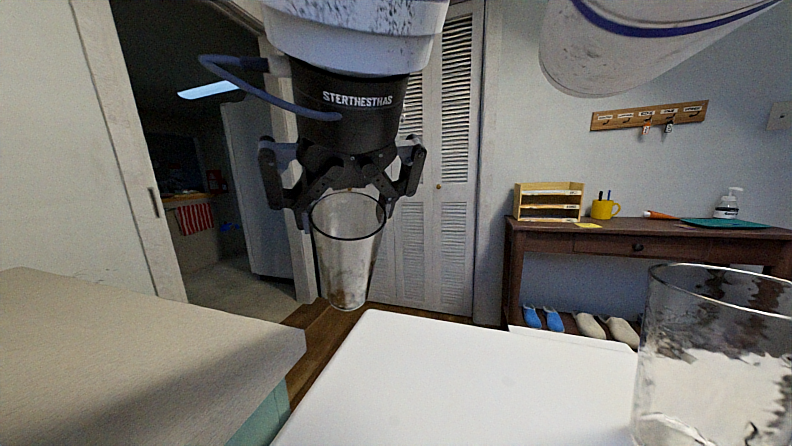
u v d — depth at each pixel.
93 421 0.216
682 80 1.051
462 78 1.365
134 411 0.223
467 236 1.558
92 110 0.808
